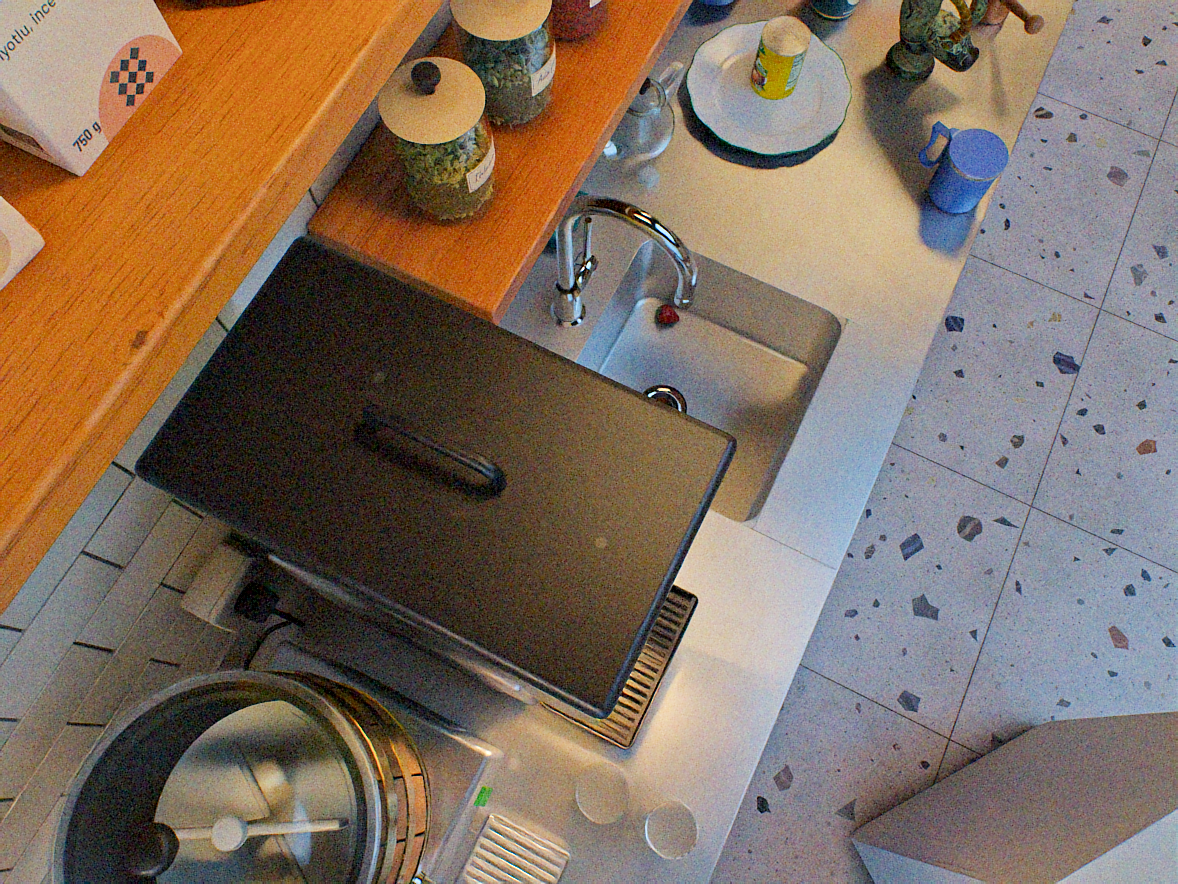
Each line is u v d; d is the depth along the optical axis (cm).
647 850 109.8
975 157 131.8
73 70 39.4
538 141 89.1
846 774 197.4
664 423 64.6
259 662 116.7
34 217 41.8
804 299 135.2
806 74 148.3
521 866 107.4
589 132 89.5
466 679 116.3
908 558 213.6
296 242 69.4
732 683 116.4
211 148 43.2
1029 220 245.2
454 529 61.9
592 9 89.7
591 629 59.7
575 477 63.2
